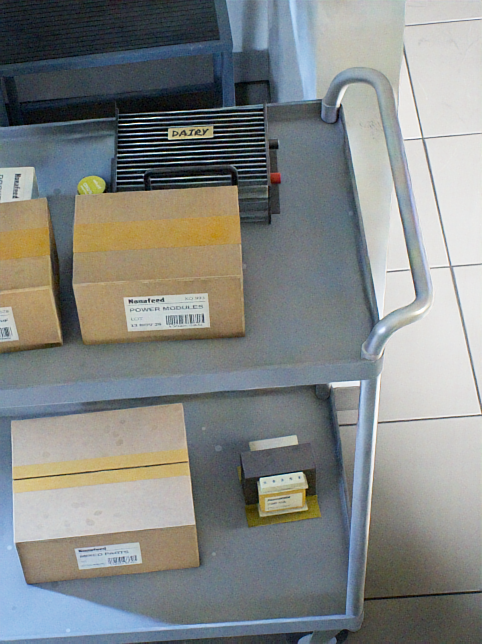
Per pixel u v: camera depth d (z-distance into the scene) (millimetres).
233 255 1771
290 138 2041
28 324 1825
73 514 2318
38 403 1830
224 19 2701
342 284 1878
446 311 2833
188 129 1966
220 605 2344
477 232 2941
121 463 2366
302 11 2210
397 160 1878
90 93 3188
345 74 1990
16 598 2389
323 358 1812
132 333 1841
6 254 1809
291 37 2461
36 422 2431
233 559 2391
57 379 1834
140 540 2314
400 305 2853
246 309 1870
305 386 2566
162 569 2388
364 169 2238
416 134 3118
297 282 1888
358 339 1824
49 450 2395
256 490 2401
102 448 2387
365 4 1993
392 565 2521
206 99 3200
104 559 2353
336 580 2350
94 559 2351
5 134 2086
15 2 2784
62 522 2312
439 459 2637
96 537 2300
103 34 2706
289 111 2061
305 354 1819
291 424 2536
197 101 3205
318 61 2070
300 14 2250
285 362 1814
